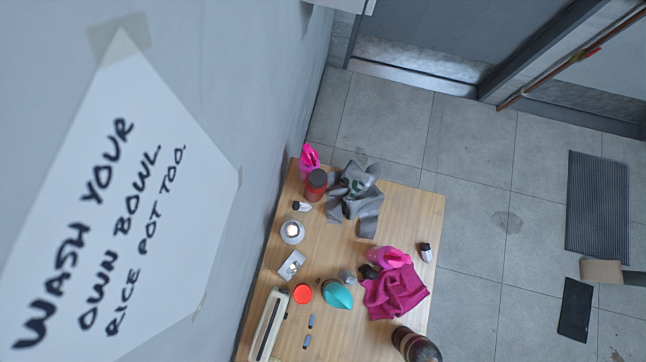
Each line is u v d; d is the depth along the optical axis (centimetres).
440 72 184.7
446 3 138.5
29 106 10.7
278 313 78.2
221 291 50.9
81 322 16.3
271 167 71.6
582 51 128.2
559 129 182.8
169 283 27.3
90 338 17.4
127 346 22.3
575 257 165.0
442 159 176.7
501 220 169.0
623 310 159.0
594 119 184.8
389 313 85.0
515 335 155.1
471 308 157.8
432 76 189.4
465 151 178.2
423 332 87.9
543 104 186.4
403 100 185.2
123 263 19.0
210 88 25.6
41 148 11.5
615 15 113.3
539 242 166.5
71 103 12.4
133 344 23.2
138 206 19.1
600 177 175.5
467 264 163.0
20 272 11.9
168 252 25.3
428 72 187.5
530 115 184.6
